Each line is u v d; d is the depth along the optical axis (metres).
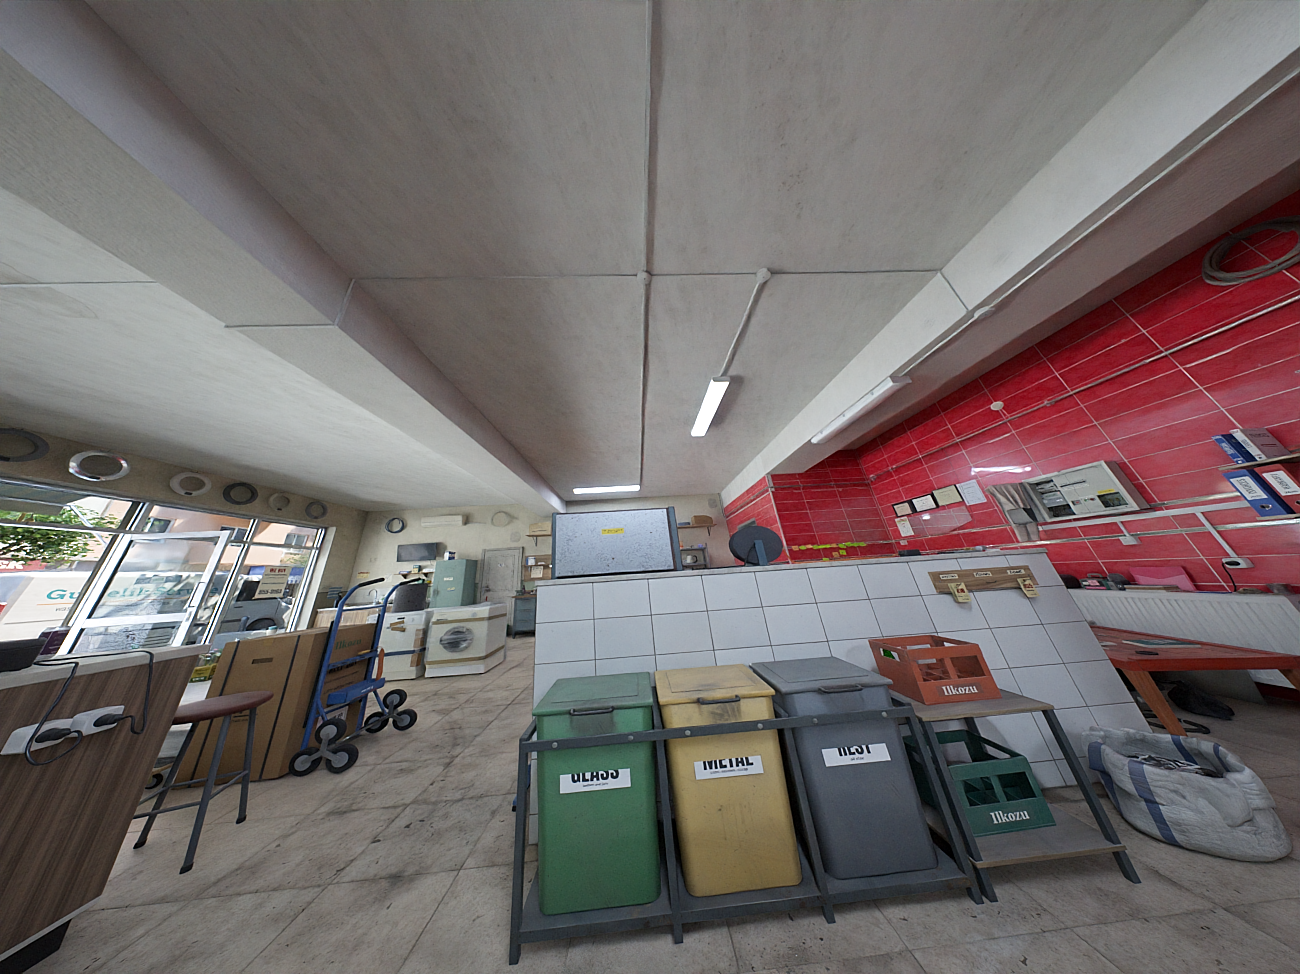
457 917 0.942
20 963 0.868
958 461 3.606
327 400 3.006
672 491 7.143
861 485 4.953
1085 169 1.405
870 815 0.971
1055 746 1.355
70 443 3.392
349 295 1.812
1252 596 1.865
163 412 3.025
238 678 1.900
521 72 1.153
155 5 0.979
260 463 4.287
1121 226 1.468
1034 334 2.732
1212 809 0.982
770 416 3.902
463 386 2.930
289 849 1.239
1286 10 0.972
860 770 1.011
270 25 1.026
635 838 0.934
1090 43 1.172
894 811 0.976
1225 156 1.225
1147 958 0.746
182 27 1.019
